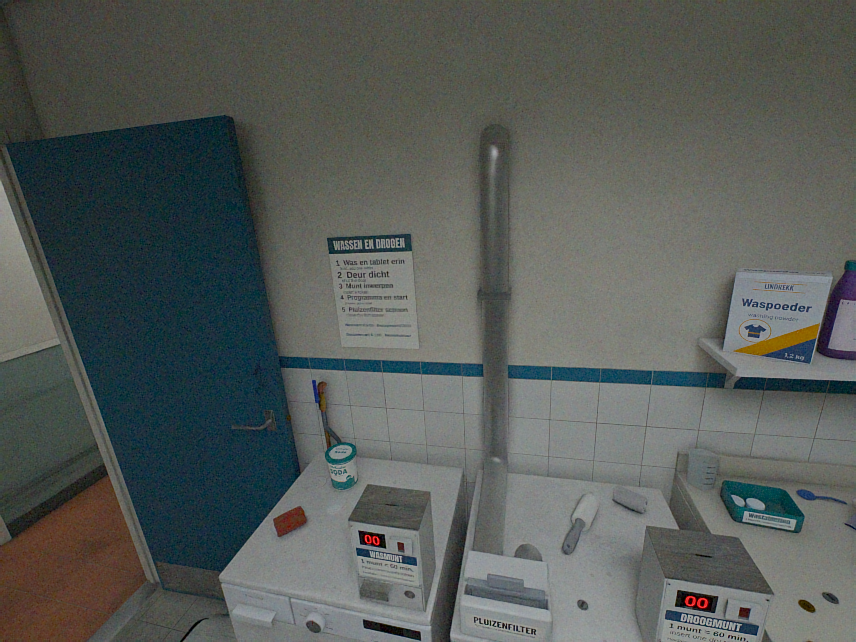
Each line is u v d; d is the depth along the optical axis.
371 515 0.887
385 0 1.055
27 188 1.354
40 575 2.054
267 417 1.439
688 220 1.040
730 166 0.982
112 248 1.357
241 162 1.201
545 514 1.170
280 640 1.060
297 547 1.112
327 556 1.077
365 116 1.159
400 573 0.890
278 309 1.442
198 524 1.712
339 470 1.295
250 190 1.322
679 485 1.219
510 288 1.186
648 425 1.235
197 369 1.444
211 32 1.193
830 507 1.068
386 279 1.295
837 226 0.967
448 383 1.362
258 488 1.567
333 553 1.085
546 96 1.032
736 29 0.901
